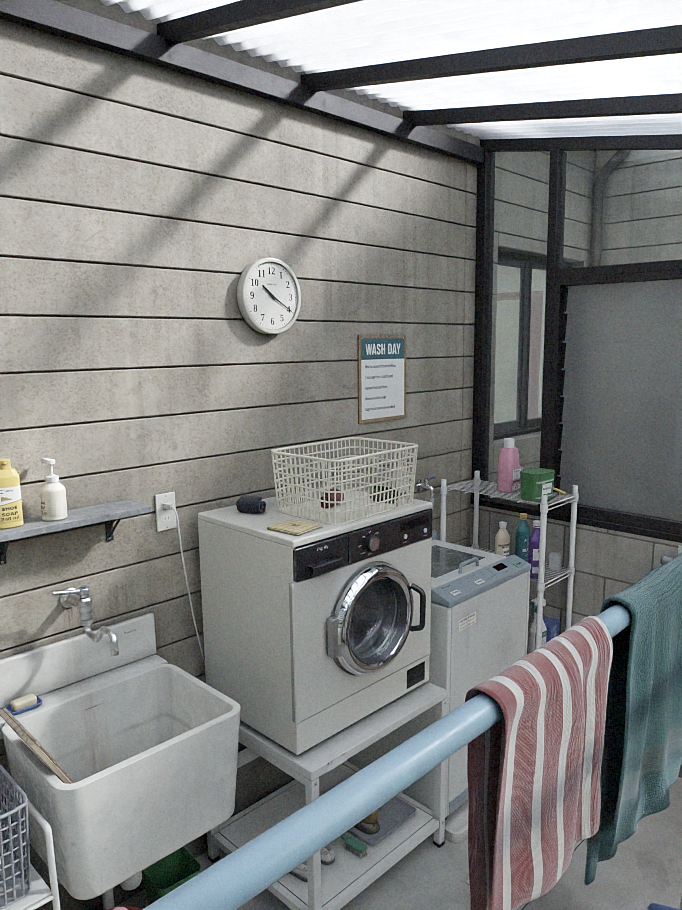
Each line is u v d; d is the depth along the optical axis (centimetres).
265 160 232.3
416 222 292.1
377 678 221.8
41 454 188.9
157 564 219.2
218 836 238.6
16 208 177.1
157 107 202.1
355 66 224.4
